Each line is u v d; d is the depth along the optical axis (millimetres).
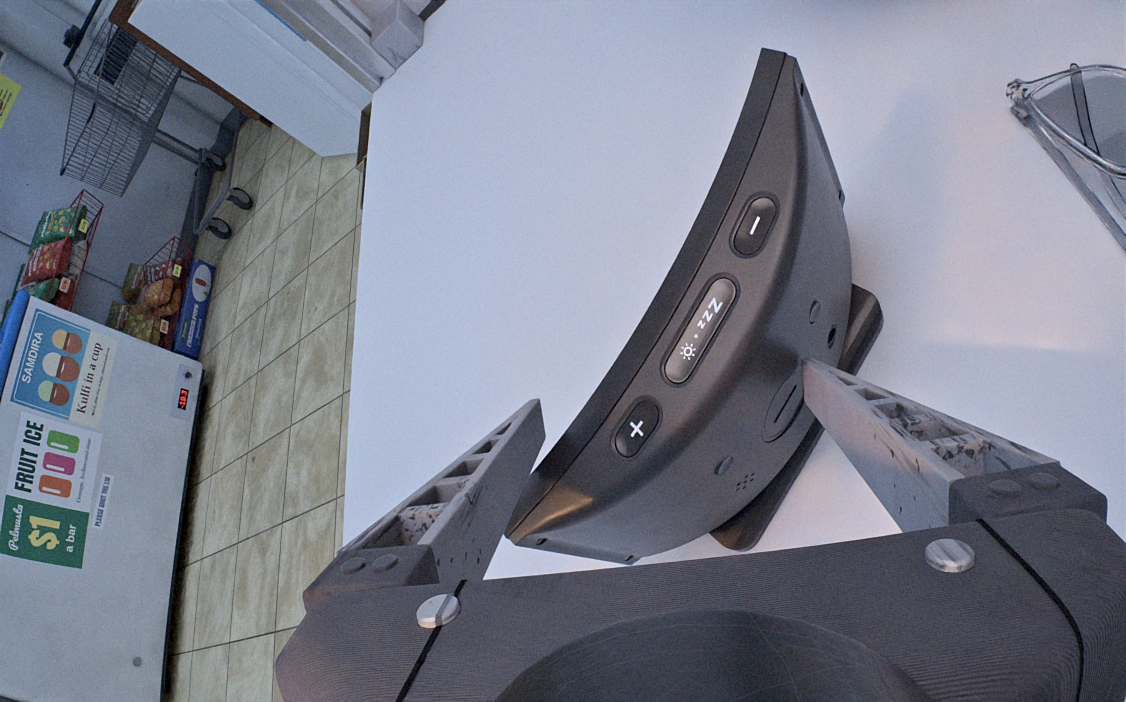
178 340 2606
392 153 525
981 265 218
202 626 1935
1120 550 58
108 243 2805
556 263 356
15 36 2460
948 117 242
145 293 2629
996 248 216
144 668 1859
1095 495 74
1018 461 92
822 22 295
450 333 396
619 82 373
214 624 1888
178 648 2003
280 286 2335
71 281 2262
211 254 3021
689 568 74
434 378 391
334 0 527
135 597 1918
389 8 551
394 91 564
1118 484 170
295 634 77
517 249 382
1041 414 191
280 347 2169
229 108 3337
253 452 2056
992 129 229
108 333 2125
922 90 252
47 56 2629
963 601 57
